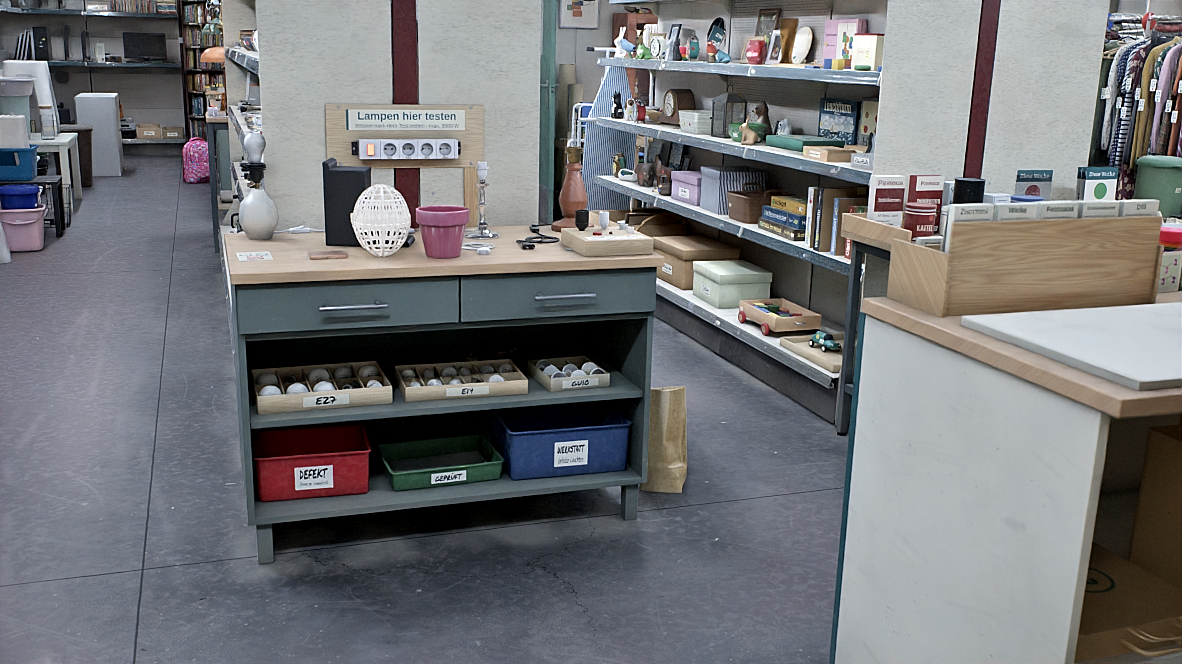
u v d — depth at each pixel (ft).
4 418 13.257
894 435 6.573
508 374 10.630
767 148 15.946
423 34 10.983
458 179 11.451
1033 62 13.362
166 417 13.436
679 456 11.588
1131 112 19.172
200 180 34.796
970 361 5.873
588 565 9.890
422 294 9.506
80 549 9.946
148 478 11.576
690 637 8.725
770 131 17.452
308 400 9.711
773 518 10.984
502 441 10.808
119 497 11.083
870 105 14.932
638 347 10.591
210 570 9.618
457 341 11.670
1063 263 6.483
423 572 9.681
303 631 8.667
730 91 19.163
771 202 16.016
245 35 18.097
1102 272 6.594
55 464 11.887
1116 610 5.732
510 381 10.271
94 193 32.041
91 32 42.306
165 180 35.303
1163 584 6.030
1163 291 7.110
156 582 9.383
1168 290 7.125
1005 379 5.621
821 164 14.174
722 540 10.463
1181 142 18.174
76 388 14.443
